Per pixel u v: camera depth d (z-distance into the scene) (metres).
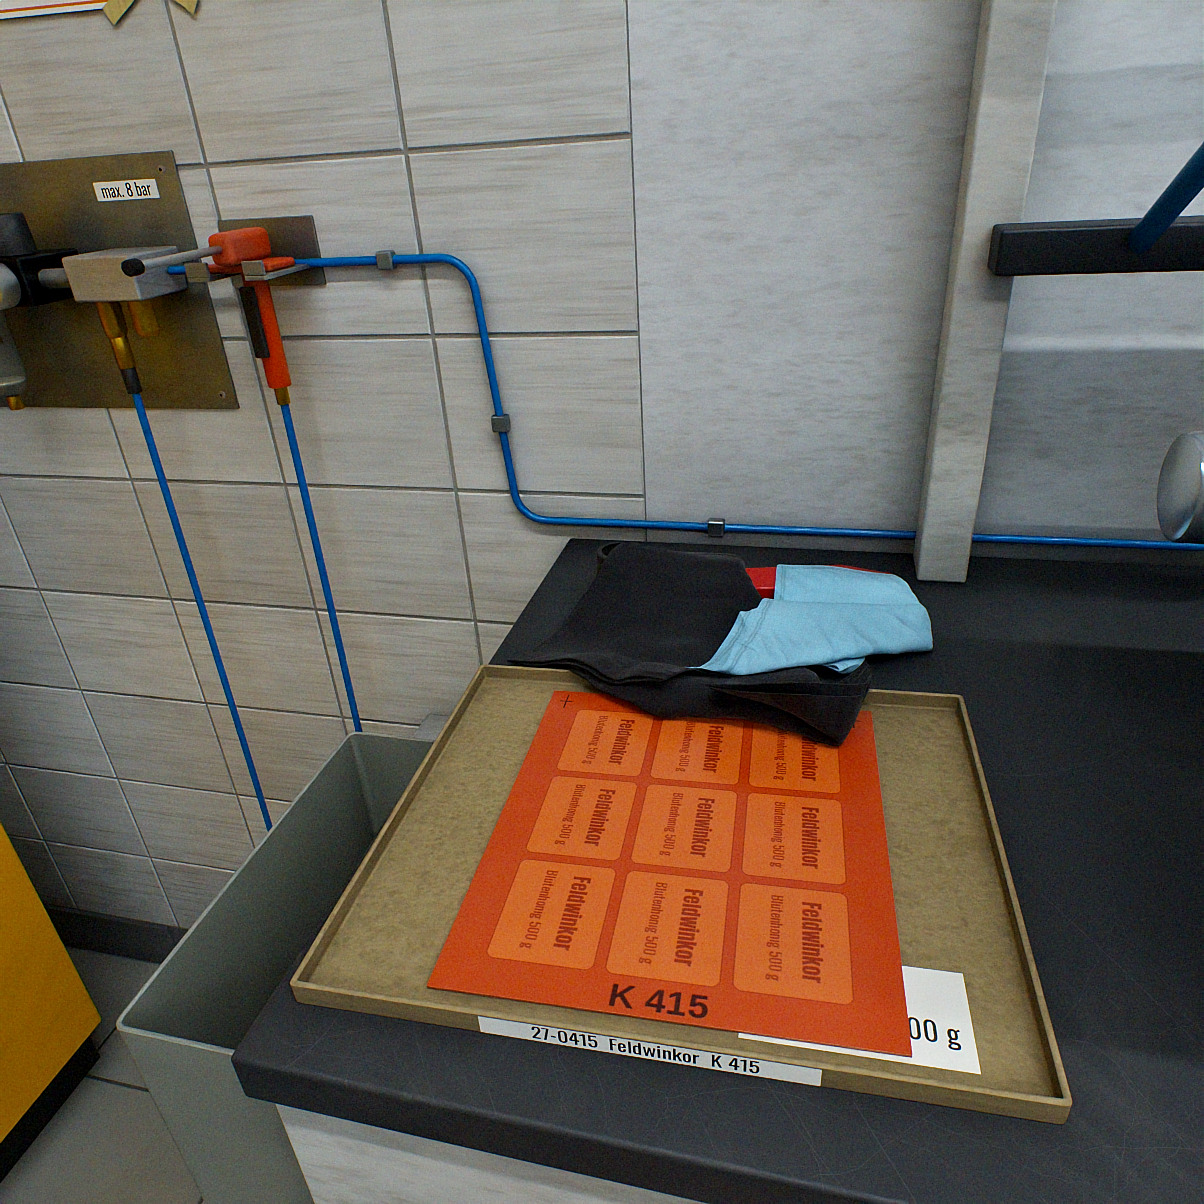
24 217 0.813
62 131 0.811
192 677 1.119
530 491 0.873
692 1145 0.346
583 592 0.773
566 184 0.725
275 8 0.715
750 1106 0.358
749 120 0.671
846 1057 0.371
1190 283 0.652
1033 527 0.767
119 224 0.838
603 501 0.856
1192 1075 0.358
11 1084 1.114
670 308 0.753
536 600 0.765
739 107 0.669
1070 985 0.398
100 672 1.158
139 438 0.958
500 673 0.648
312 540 0.906
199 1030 0.536
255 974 0.589
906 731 0.565
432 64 0.706
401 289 0.803
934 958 0.412
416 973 0.423
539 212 0.741
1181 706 0.574
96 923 1.454
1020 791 0.513
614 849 0.484
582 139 0.707
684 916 0.439
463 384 0.833
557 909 0.449
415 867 0.485
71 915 1.461
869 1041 0.374
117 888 1.395
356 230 0.787
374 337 0.835
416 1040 0.394
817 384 0.754
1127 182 0.632
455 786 0.545
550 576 0.805
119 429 0.959
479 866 0.479
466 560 0.931
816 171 0.677
